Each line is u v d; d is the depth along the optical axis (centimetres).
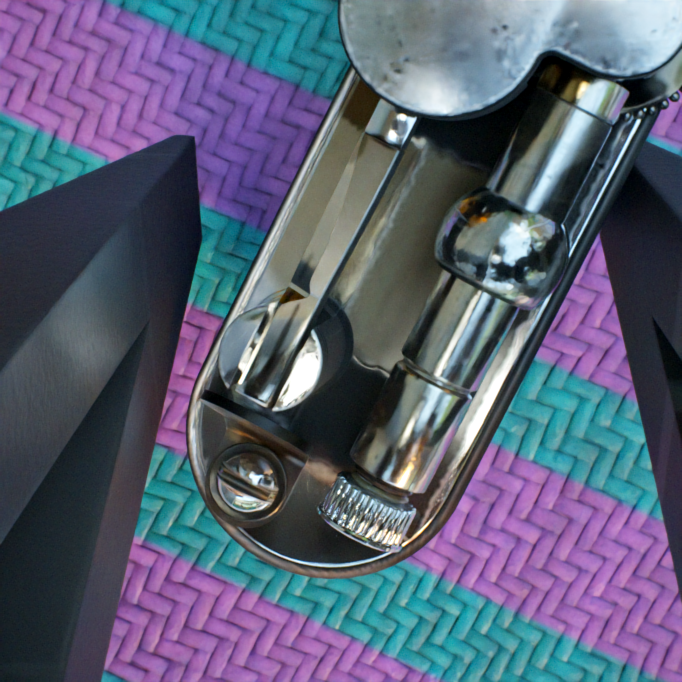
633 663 18.5
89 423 12.6
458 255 12.3
